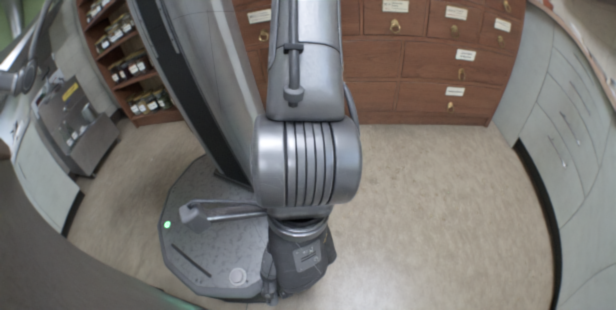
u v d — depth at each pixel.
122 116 1.859
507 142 0.883
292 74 0.110
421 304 0.517
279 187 0.125
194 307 0.455
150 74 1.130
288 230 0.178
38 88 0.618
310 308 0.575
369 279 0.613
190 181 0.678
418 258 0.627
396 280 0.593
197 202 0.143
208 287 0.428
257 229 0.529
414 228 0.706
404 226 0.720
